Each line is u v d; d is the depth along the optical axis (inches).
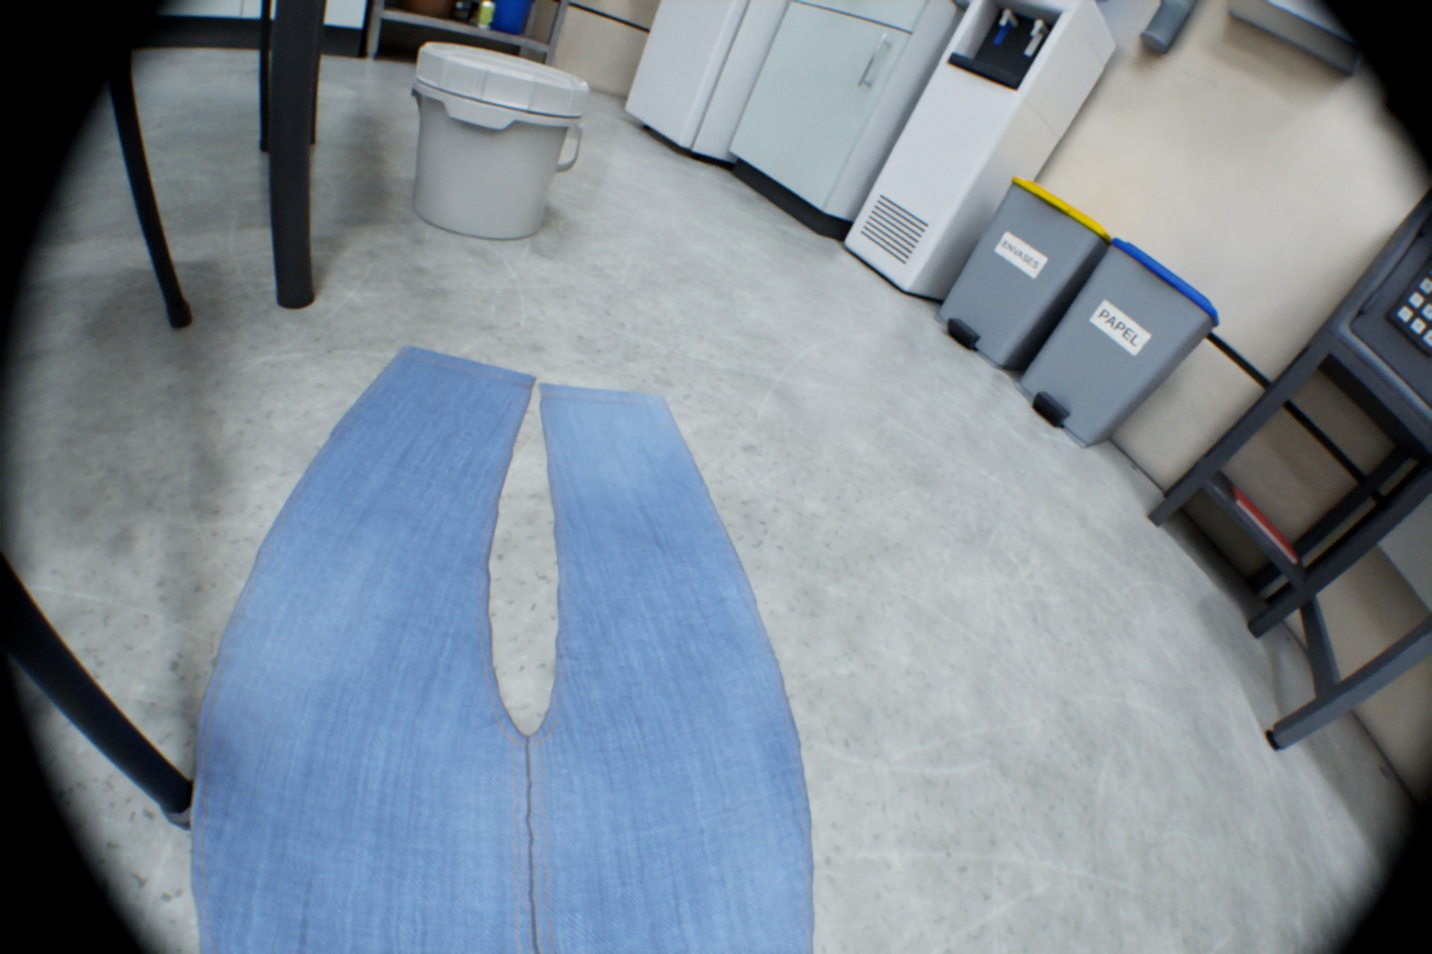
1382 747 32.72
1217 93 37.65
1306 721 22.31
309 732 9.06
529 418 19.00
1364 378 26.35
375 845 8.25
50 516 8.29
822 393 30.39
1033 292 47.37
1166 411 49.60
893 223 57.41
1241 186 38.75
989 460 33.97
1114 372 42.89
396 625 11.63
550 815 10.13
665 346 26.94
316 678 9.88
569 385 21.38
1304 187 33.99
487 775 10.13
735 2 55.51
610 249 33.78
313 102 27.65
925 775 14.76
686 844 10.89
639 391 23.08
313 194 24.64
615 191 44.61
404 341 19.11
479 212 26.75
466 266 25.07
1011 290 49.10
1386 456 32.61
